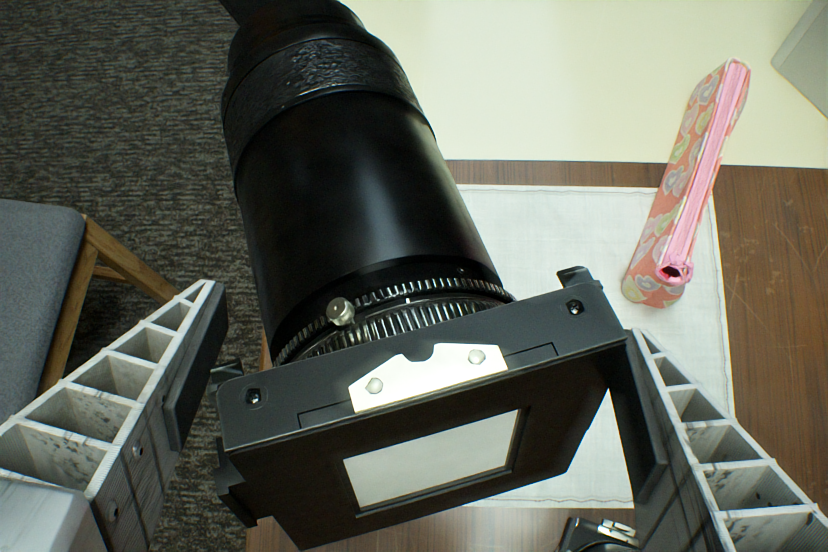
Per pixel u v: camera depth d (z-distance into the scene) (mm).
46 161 1485
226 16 1553
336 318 123
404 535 487
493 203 553
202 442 1272
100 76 1539
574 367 116
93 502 80
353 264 136
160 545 1223
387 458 133
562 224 543
